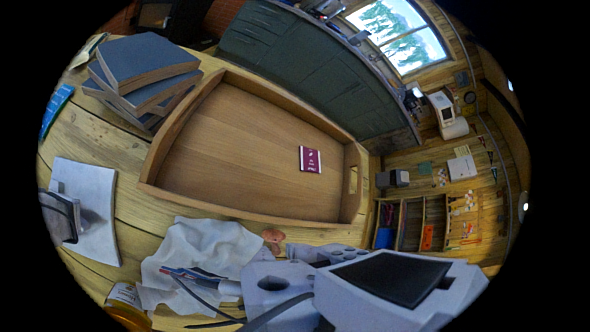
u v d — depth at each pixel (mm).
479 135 863
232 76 224
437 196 1343
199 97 187
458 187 1108
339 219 316
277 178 255
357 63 905
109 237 80
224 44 889
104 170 100
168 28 424
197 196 177
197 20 576
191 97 149
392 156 2343
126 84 65
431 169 1558
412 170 1903
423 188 1625
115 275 59
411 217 1595
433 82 999
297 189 273
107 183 101
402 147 1776
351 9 550
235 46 919
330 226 250
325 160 338
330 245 83
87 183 77
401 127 1457
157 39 85
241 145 233
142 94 89
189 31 668
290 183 268
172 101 136
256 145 248
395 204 1929
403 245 1456
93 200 79
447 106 945
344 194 337
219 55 1070
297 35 763
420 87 1196
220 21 848
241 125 241
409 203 1730
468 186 959
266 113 277
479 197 733
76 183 61
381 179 2084
